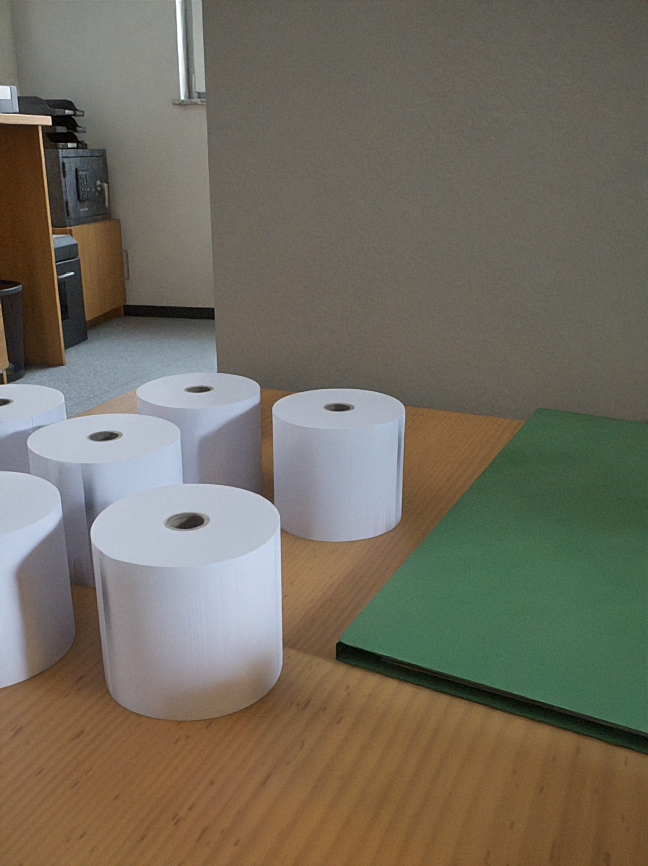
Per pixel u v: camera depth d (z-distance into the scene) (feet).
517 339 1.899
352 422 1.258
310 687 0.947
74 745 0.856
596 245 1.770
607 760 0.836
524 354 1.903
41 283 9.673
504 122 1.768
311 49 1.882
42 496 0.995
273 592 0.914
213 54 1.978
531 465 1.523
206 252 12.278
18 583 0.923
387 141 1.878
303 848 0.732
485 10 1.717
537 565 1.164
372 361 2.058
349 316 2.045
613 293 1.786
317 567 1.215
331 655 1.007
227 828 0.753
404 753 0.845
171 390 1.419
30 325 9.876
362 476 1.263
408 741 0.862
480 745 0.857
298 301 2.088
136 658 0.877
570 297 1.824
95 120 11.954
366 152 1.905
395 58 1.816
